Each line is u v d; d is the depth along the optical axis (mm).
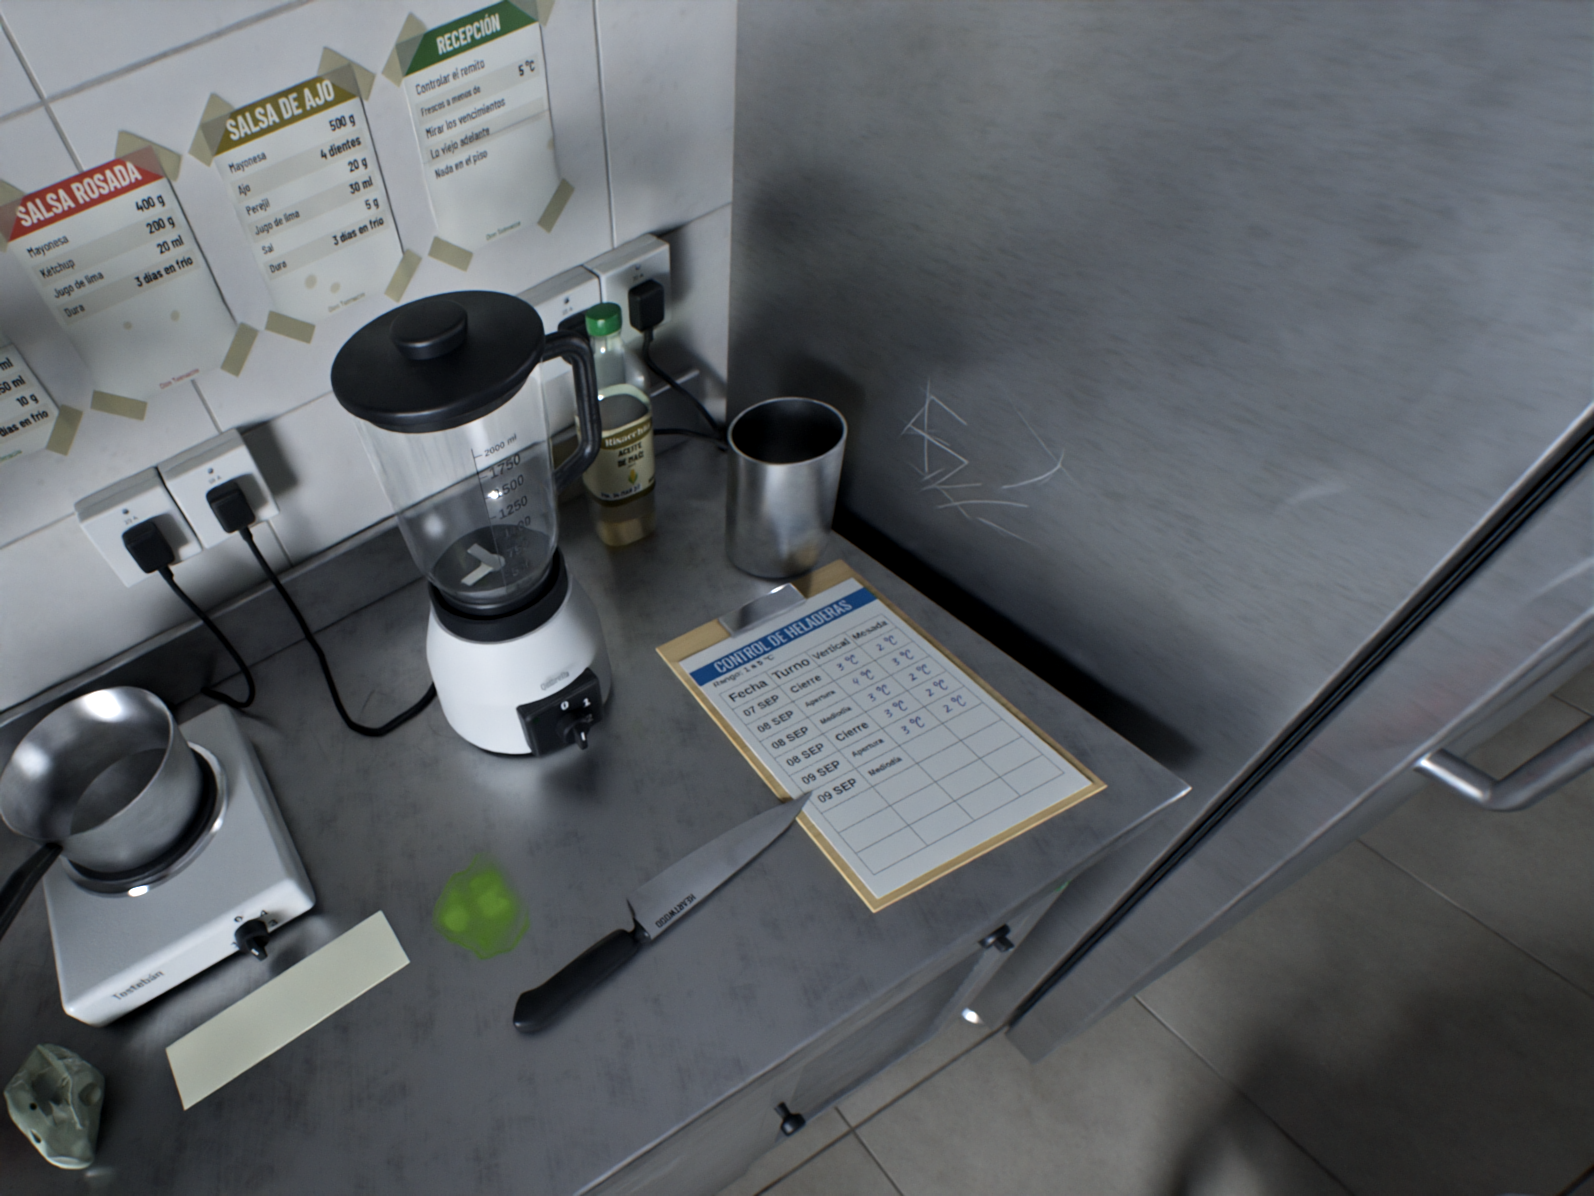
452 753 833
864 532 941
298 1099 657
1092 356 613
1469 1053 1223
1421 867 1383
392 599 989
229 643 866
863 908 658
